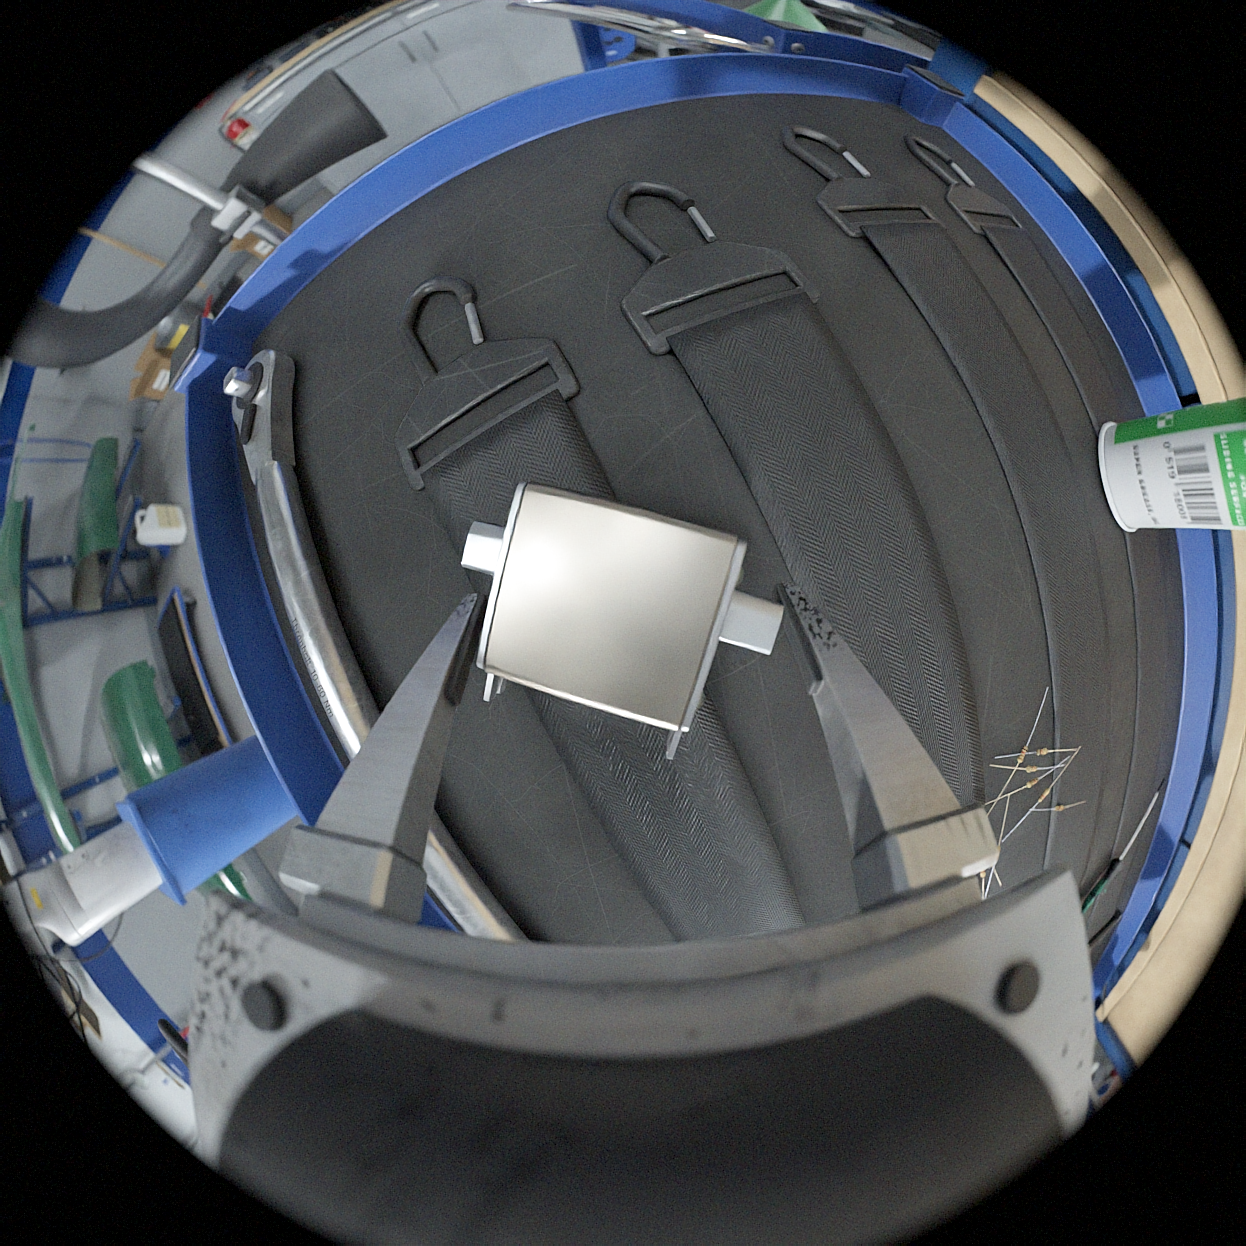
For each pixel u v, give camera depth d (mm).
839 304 94
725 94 72
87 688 708
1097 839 103
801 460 103
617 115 82
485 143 83
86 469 565
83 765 575
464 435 114
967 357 88
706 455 108
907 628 106
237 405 106
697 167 87
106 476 657
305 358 116
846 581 106
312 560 117
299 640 111
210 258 177
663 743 120
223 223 130
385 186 84
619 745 121
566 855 132
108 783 690
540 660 89
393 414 116
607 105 77
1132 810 95
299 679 137
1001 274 75
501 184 96
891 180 74
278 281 97
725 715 118
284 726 121
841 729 69
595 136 87
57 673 532
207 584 104
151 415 1106
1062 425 84
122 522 708
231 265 854
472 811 134
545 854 133
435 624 124
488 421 110
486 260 103
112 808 662
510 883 137
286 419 114
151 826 217
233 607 114
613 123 84
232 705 1215
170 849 229
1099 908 105
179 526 1091
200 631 1195
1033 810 108
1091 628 93
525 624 88
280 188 156
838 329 95
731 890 125
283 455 113
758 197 88
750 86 64
